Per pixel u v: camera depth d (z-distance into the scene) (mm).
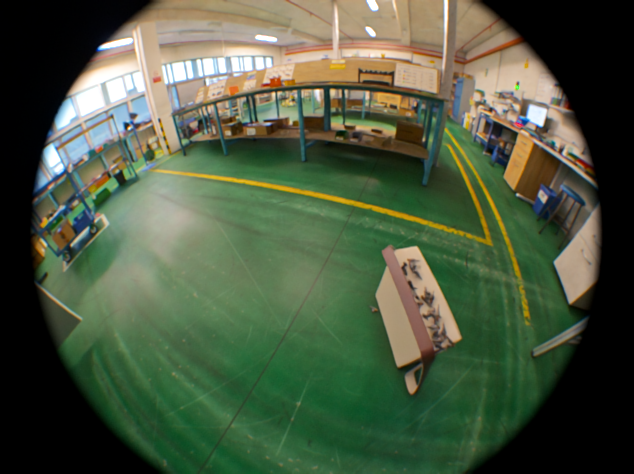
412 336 500
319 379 597
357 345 690
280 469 324
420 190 1493
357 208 1325
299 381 592
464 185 1590
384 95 5201
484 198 1426
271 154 2173
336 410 502
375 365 620
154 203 1614
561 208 1077
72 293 741
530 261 848
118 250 1118
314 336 730
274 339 721
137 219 1430
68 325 437
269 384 580
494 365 490
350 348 683
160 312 772
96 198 1893
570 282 535
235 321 776
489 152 2693
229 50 4846
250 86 2017
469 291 794
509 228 1110
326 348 690
